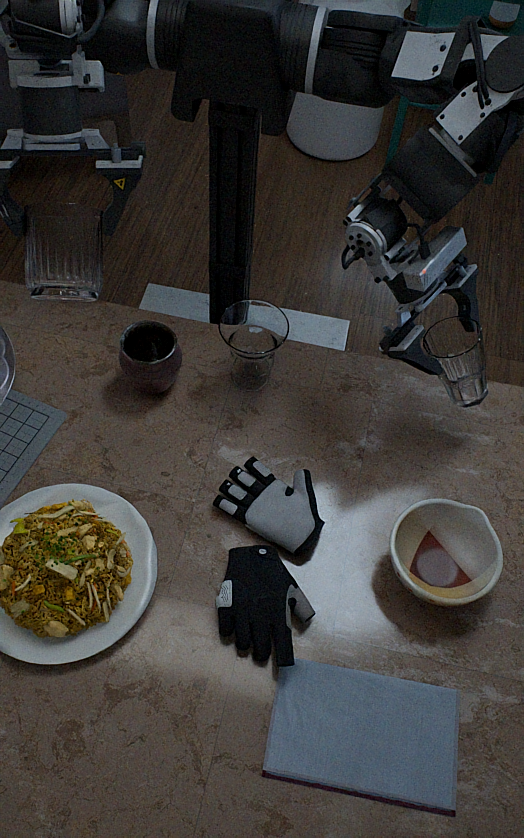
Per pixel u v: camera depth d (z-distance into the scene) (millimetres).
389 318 2260
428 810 832
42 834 805
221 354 1166
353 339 2211
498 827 827
